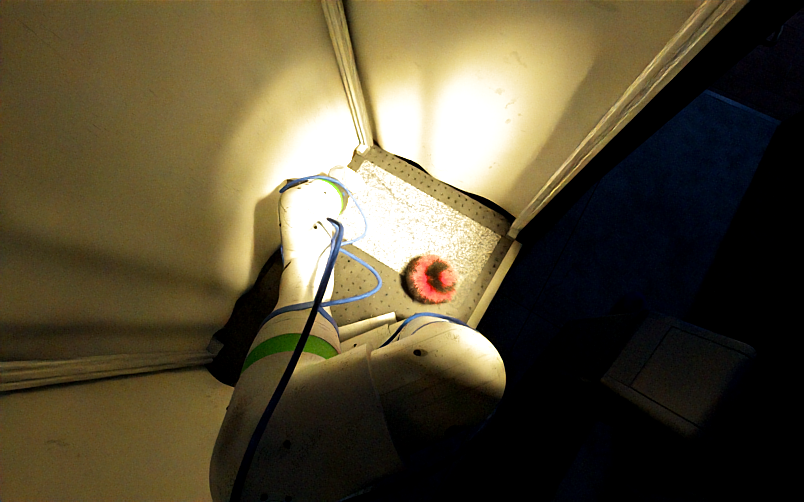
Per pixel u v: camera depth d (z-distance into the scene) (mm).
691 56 371
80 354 588
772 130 2074
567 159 652
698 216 1933
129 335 672
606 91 512
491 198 1029
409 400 283
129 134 467
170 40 453
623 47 446
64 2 348
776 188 1968
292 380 312
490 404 292
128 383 667
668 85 1543
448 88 683
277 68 647
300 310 449
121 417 573
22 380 482
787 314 1772
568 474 1596
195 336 878
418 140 955
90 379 604
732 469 1585
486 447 1636
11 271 435
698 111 2124
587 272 1860
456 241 1008
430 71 680
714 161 2026
